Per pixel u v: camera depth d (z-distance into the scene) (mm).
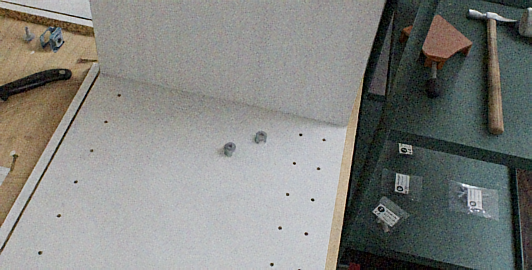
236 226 746
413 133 995
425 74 1123
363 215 1335
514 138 1045
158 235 727
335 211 795
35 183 756
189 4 758
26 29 919
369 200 1362
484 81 1127
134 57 845
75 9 963
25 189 749
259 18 753
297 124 859
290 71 808
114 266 697
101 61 864
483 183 1424
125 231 726
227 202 766
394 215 1320
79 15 955
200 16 769
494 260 1297
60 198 746
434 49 1123
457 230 1335
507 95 1110
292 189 788
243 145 826
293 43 772
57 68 905
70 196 749
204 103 866
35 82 867
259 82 834
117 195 757
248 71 823
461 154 1009
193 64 833
